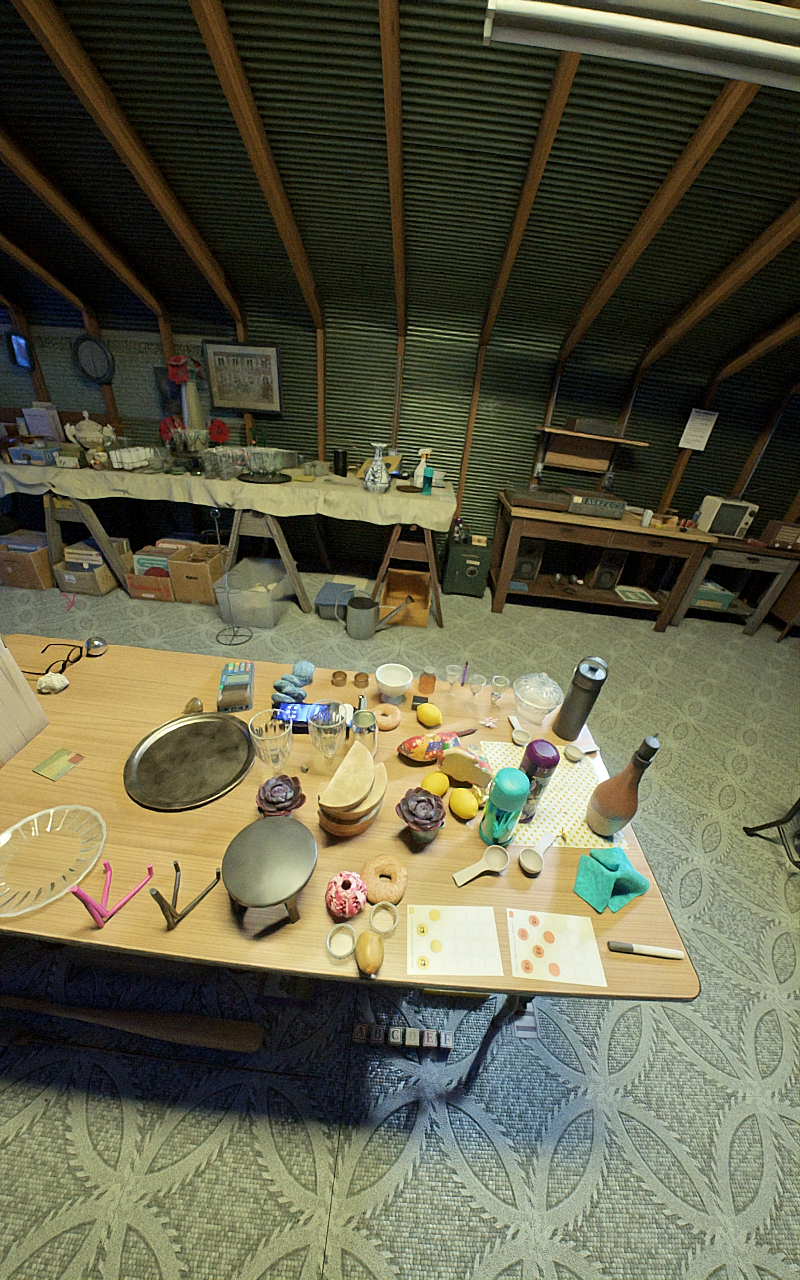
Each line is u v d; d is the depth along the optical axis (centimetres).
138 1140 80.9
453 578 333.7
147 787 78.3
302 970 55.9
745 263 180.9
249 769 85.6
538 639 294.9
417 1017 105.5
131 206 195.0
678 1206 79.6
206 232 210.4
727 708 243.8
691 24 89.4
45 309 276.5
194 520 356.0
